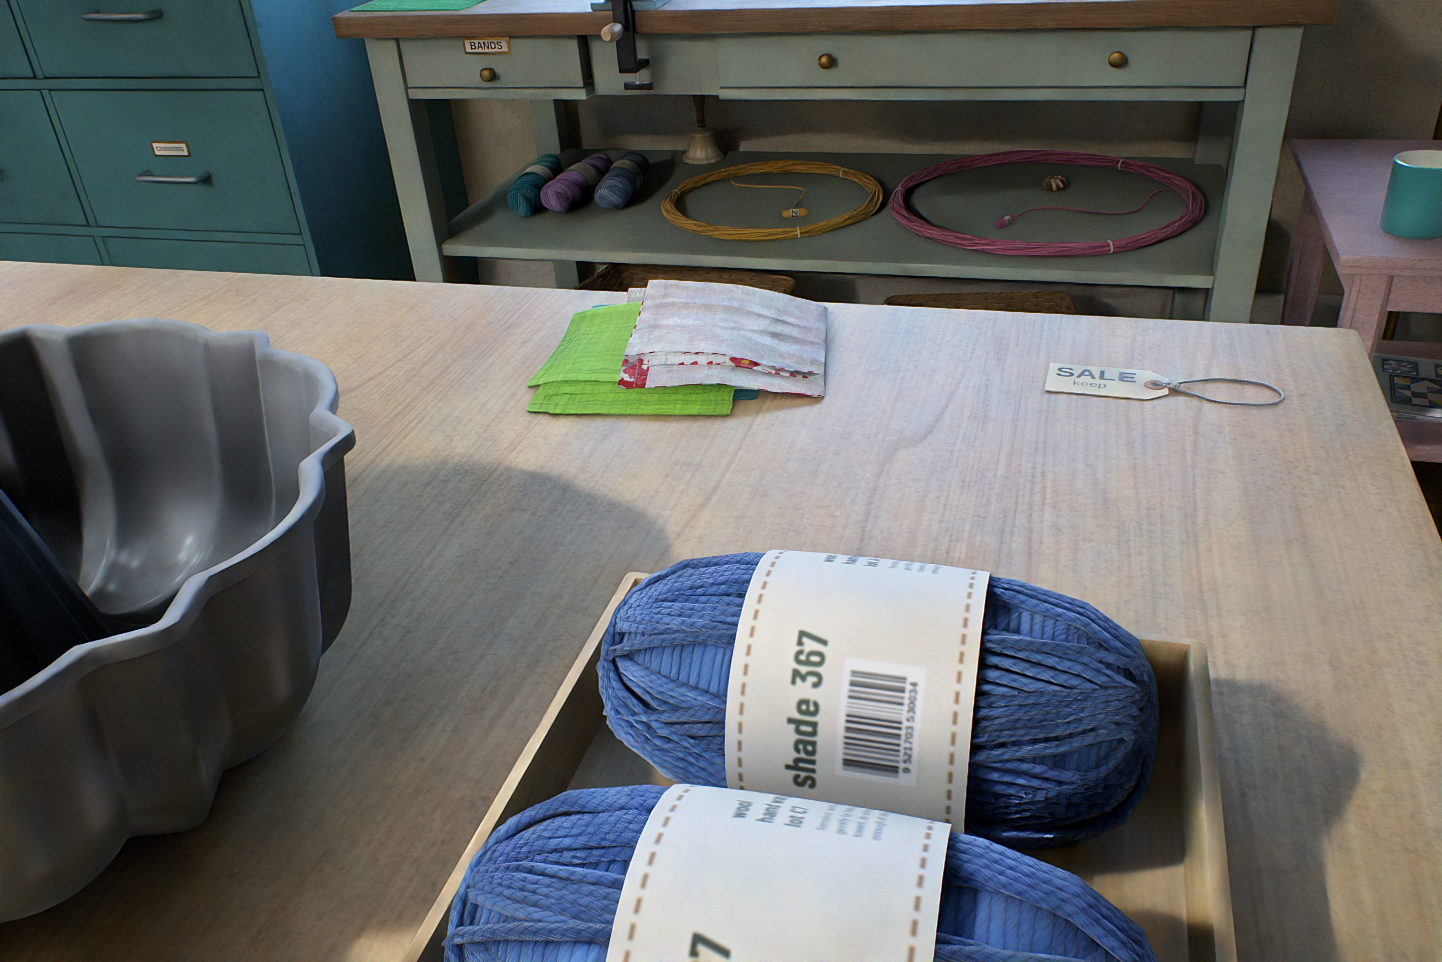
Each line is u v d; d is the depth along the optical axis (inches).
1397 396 68.49
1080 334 24.12
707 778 12.40
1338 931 11.89
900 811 11.69
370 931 12.70
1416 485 18.65
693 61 68.03
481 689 15.96
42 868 11.74
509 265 105.66
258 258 85.09
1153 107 84.24
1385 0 76.88
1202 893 11.18
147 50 78.60
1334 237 59.60
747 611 12.17
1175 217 73.42
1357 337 23.19
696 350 23.18
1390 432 20.03
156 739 12.11
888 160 87.70
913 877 9.04
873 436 21.12
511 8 67.96
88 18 76.80
